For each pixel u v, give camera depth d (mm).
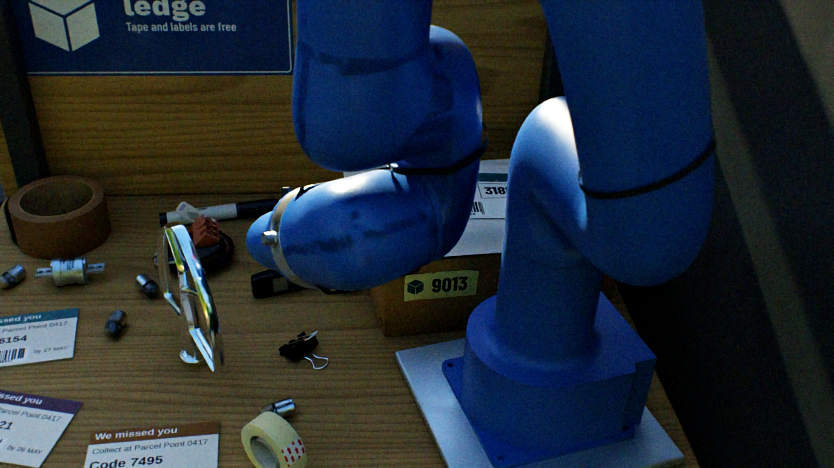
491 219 822
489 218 823
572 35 415
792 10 613
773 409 650
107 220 954
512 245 639
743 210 692
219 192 1039
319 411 747
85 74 943
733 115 706
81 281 875
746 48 682
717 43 733
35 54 926
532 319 655
